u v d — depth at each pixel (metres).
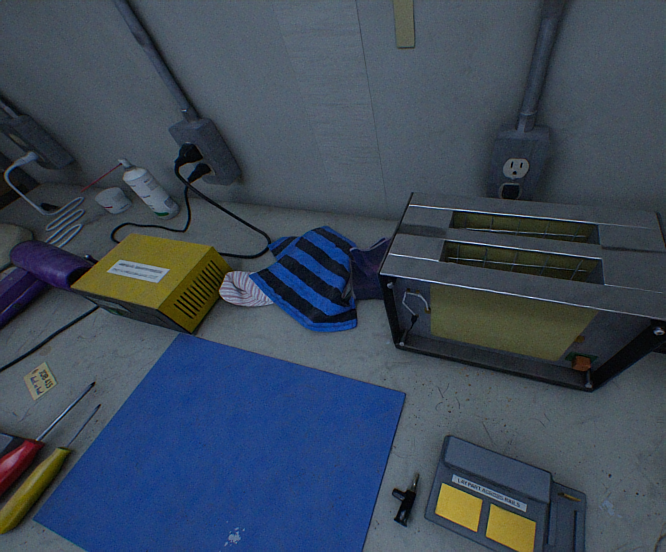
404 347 0.428
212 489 0.364
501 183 0.441
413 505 0.334
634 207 0.459
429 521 0.324
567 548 0.292
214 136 0.567
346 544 0.318
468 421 0.378
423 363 0.431
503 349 0.389
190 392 0.443
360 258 0.539
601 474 0.330
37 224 0.779
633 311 0.240
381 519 0.329
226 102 0.518
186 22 0.432
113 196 0.740
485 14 0.333
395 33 0.371
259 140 0.563
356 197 0.607
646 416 0.359
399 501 0.337
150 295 0.456
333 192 0.614
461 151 0.467
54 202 0.838
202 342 0.494
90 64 0.537
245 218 0.689
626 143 0.394
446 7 0.338
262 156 0.592
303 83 0.453
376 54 0.395
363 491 0.344
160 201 0.688
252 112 0.519
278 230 0.649
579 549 0.287
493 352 0.406
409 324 0.413
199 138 0.542
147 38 0.457
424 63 0.388
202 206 0.739
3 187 0.887
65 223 0.766
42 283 0.600
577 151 0.419
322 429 0.390
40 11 0.483
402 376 0.423
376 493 0.342
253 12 0.397
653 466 0.329
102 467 0.394
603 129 0.389
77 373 0.490
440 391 0.404
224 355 0.474
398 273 0.293
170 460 0.389
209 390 0.441
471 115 0.421
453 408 0.390
